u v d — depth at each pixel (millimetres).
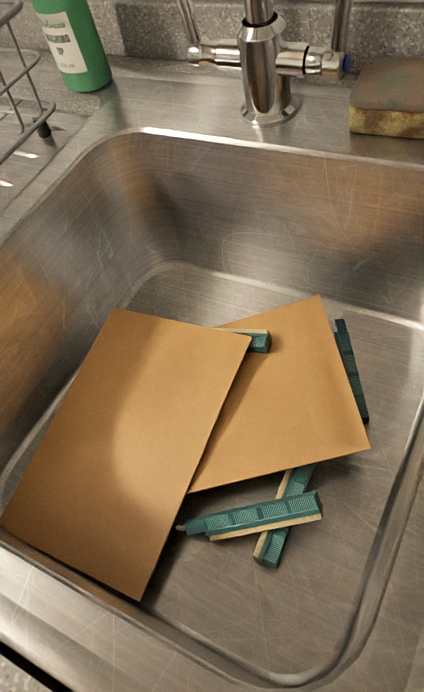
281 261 585
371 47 505
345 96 509
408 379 519
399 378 521
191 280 649
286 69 464
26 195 514
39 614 288
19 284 508
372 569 424
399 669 244
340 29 425
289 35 533
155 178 583
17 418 544
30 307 526
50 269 537
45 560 382
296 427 470
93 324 611
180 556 463
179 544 469
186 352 534
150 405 517
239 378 517
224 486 492
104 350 571
